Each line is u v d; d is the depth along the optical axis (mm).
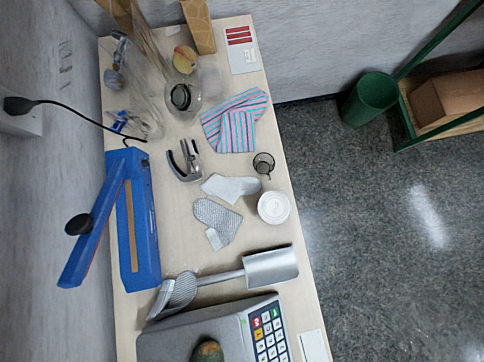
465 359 1295
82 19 707
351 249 1417
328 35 1003
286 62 1131
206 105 691
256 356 477
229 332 459
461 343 1312
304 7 835
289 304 575
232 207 626
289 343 525
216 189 627
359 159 1543
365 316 1337
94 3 676
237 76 713
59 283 339
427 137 1256
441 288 1374
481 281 1385
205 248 602
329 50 1106
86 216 393
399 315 1340
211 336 457
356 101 1341
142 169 587
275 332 511
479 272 1396
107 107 686
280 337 513
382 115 1615
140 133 669
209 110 682
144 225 553
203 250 601
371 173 1523
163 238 606
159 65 719
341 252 1412
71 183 535
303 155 1545
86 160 601
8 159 403
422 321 1334
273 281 556
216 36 744
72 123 577
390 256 1410
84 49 687
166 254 598
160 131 671
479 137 1586
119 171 524
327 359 550
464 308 1352
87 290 521
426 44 1217
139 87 701
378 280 1380
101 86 701
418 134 1373
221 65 721
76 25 671
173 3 723
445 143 1574
